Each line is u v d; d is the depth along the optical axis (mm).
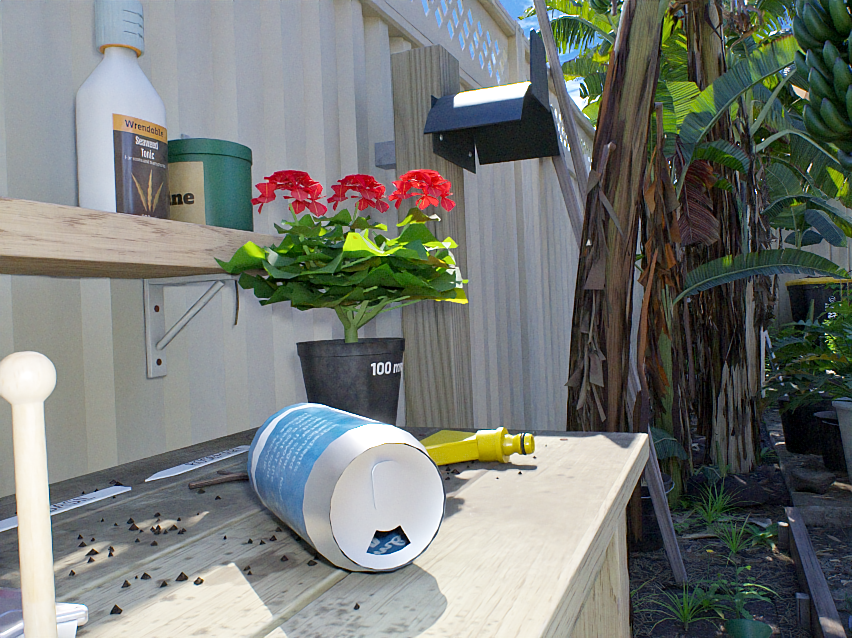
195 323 818
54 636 157
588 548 341
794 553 2393
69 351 685
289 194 1008
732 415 3581
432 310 1152
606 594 573
